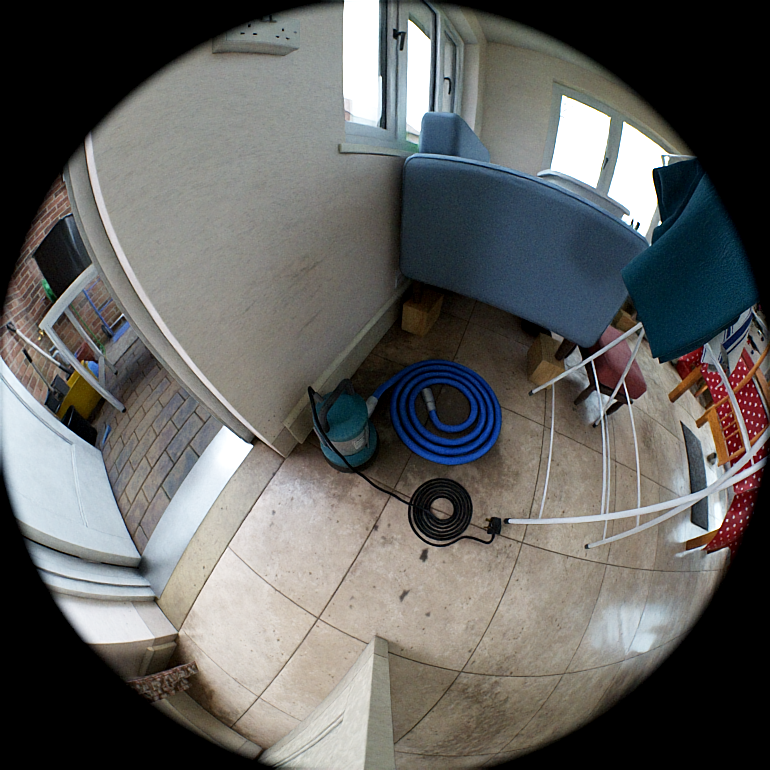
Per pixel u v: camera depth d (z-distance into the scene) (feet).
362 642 1.169
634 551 1.215
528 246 1.593
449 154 1.474
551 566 1.452
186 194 0.485
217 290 0.913
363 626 1.272
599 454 2.118
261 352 1.407
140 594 0.775
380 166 1.473
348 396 1.728
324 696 0.717
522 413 2.528
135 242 0.401
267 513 1.852
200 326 0.906
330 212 1.345
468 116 2.590
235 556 1.548
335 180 1.190
